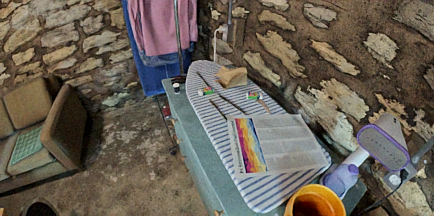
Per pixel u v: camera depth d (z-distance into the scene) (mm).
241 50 1000
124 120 1783
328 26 467
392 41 288
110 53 1490
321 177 446
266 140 448
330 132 579
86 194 1090
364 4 320
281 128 484
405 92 294
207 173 474
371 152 254
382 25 297
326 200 314
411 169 237
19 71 959
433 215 187
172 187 1236
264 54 820
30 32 862
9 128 883
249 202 322
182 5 978
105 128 1673
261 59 841
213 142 446
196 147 545
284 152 418
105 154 1417
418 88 252
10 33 718
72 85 1425
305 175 365
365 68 396
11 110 866
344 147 548
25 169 801
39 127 1026
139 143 1549
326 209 310
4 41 705
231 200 414
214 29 1241
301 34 581
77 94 1520
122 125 1722
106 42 1398
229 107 553
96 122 1736
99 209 1020
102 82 1629
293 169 378
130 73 1751
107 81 1658
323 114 588
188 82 667
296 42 617
